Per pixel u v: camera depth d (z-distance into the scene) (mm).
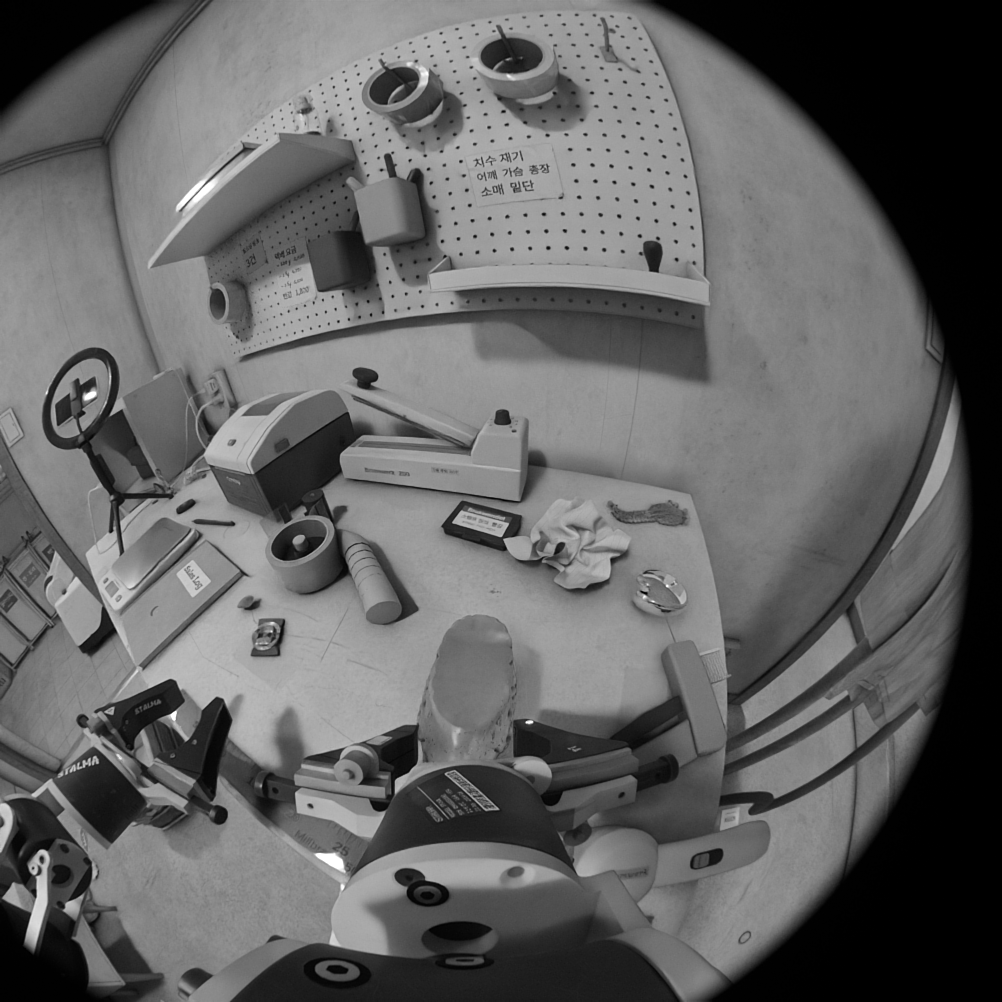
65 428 694
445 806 56
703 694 164
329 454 576
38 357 516
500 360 452
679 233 185
